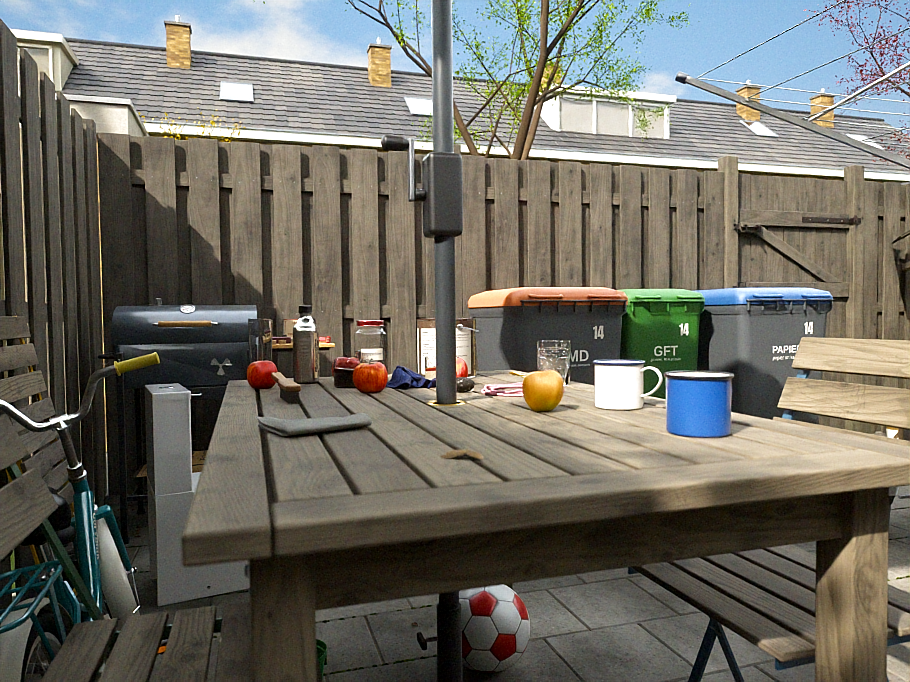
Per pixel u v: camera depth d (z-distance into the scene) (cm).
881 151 196.6
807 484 66.8
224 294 341.4
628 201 405.0
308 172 351.9
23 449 92.2
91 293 307.0
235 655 83.9
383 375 140.7
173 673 79.8
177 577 210.8
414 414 109.6
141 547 264.0
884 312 467.8
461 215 120.2
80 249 287.6
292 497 59.8
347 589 59.9
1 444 86.5
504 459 74.5
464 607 164.5
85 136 304.3
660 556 69.5
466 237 375.2
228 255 341.4
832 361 123.8
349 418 95.0
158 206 327.8
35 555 170.6
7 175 200.9
